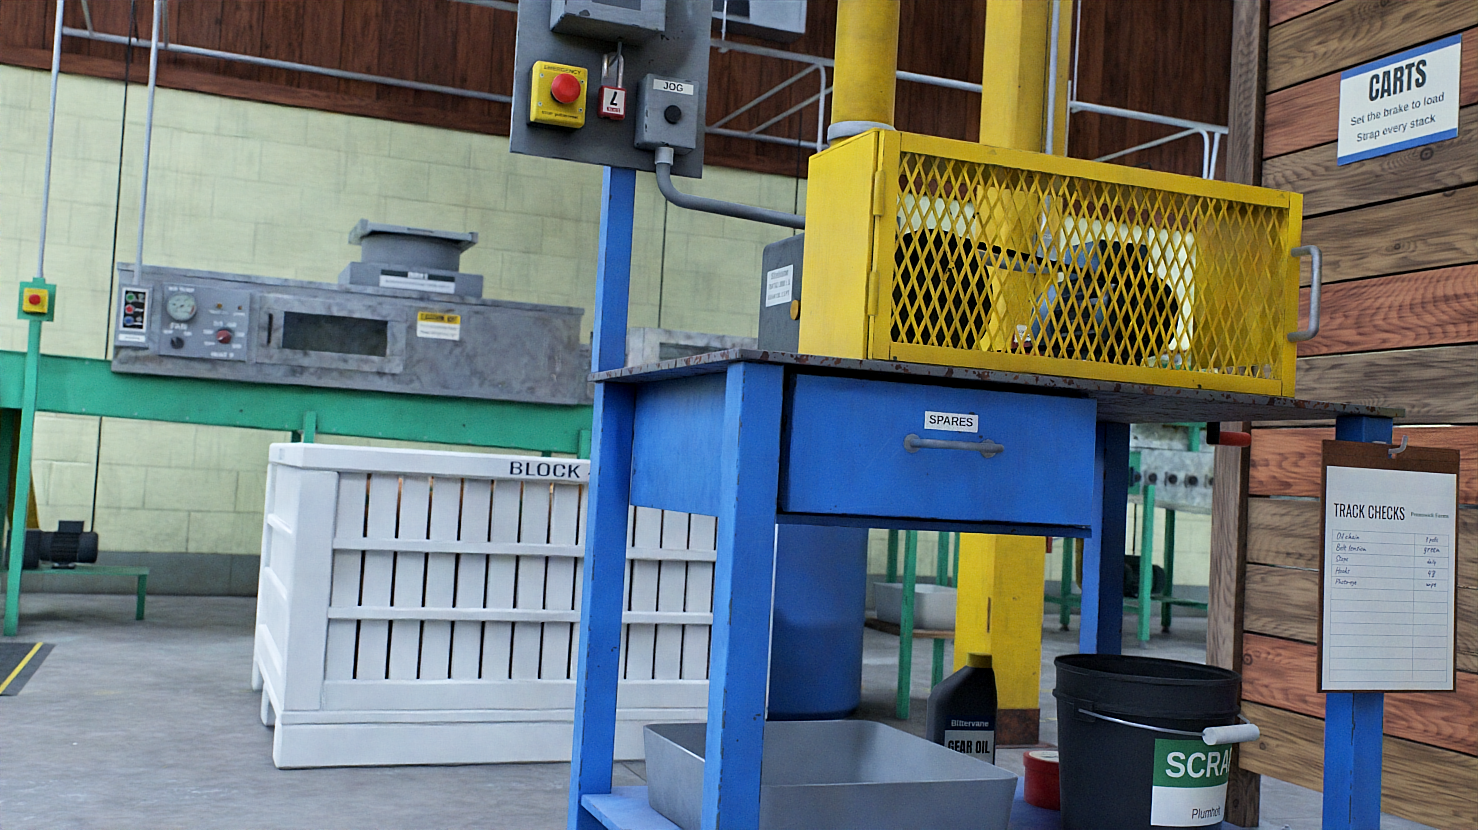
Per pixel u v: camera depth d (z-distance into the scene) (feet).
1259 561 10.365
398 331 18.640
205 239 22.684
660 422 6.441
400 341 18.646
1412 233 9.287
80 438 21.970
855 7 6.492
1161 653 22.166
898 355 5.381
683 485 6.086
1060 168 5.662
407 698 10.942
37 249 21.821
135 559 22.205
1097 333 5.724
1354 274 9.719
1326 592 5.899
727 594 5.063
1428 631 6.086
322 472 10.756
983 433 5.458
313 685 10.689
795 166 26.341
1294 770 9.914
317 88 23.487
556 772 11.021
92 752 10.863
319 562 10.725
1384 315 9.452
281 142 23.136
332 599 10.822
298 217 23.202
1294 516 10.074
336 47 23.613
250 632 18.403
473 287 19.426
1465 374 8.829
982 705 6.896
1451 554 6.148
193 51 22.589
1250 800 10.463
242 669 15.296
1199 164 29.908
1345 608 5.931
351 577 10.876
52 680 13.981
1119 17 29.265
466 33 24.397
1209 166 30.000
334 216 23.406
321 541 10.734
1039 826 6.575
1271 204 6.036
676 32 6.908
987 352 5.522
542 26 6.668
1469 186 9.005
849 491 5.247
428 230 19.151
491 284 24.315
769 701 13.812
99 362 17.548
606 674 6.732
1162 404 6.169
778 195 26.282
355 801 9.758
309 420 18.293
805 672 13.875
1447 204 9.048
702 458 5.887
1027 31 13.572
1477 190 8.848
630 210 6.829
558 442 19.598
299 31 23.407
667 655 11.774
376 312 18.544
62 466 21.872
